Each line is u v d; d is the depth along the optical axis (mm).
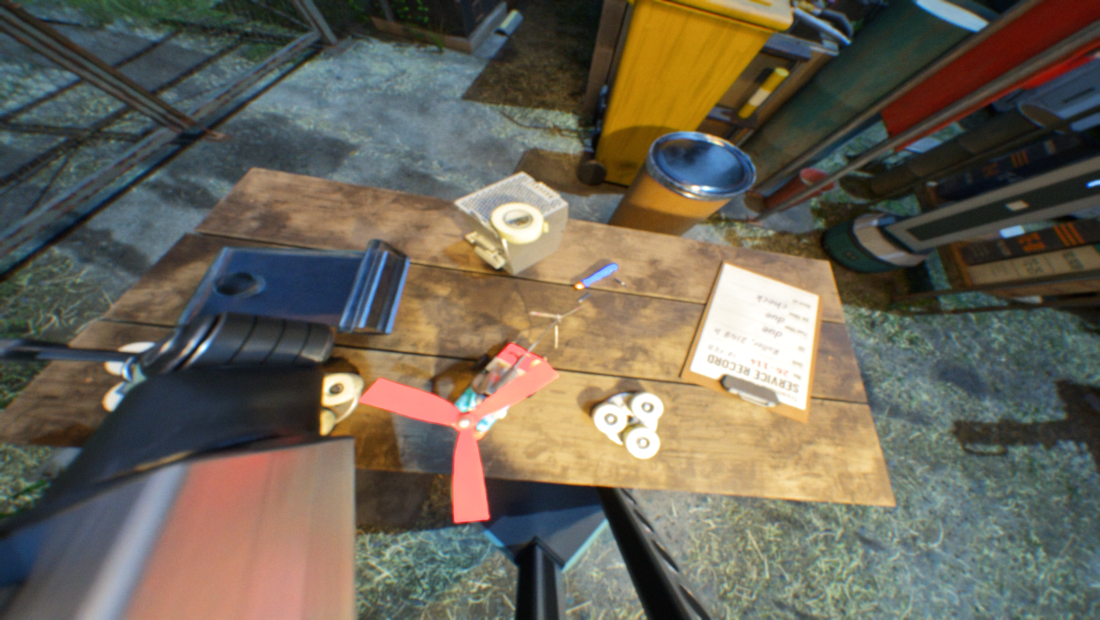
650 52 814
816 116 1223
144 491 66
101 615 50
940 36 877
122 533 60
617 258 392
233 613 63
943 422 1230
